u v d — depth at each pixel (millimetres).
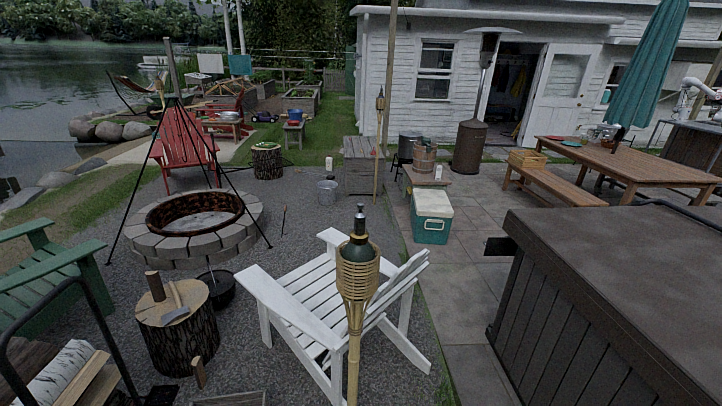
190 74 11611
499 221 3648
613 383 1136
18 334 1784
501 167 5439
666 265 1332
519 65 8931
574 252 1416
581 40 5901
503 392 1789
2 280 1678
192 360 1691
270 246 3010
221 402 1536
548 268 1454
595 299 1195
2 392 1083
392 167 5010
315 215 3639
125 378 1334
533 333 1597
